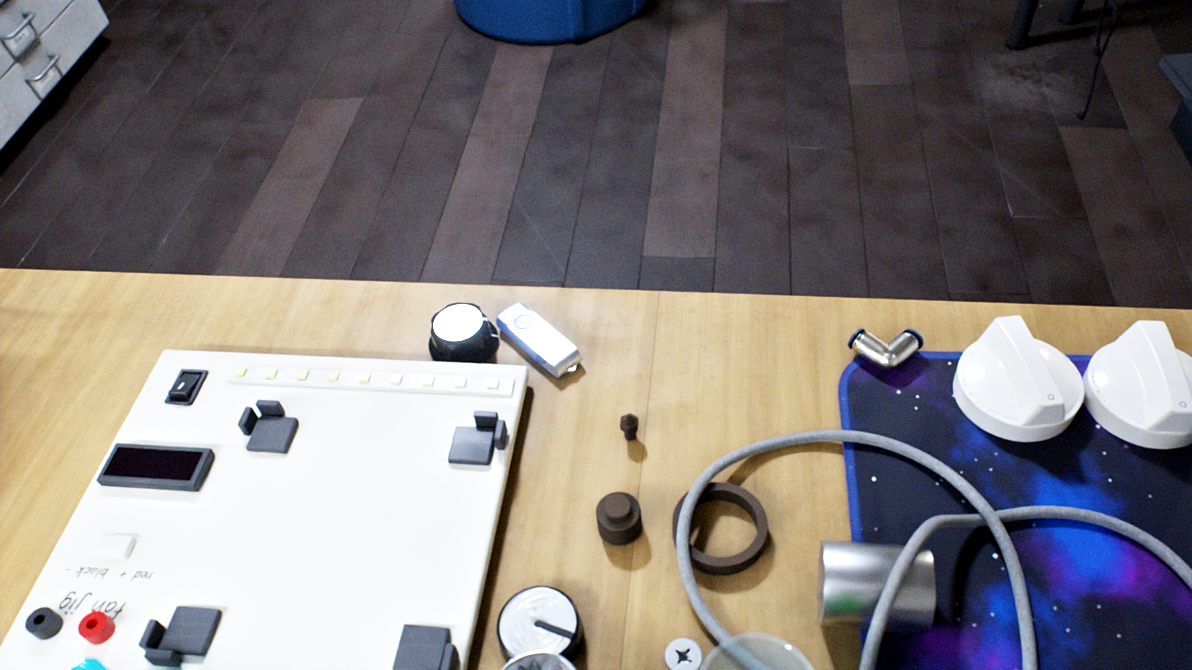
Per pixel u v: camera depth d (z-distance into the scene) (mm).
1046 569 387
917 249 1721
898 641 371
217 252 1844
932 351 466
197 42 2378
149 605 393
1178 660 359
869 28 2216
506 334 491
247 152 2055
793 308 495
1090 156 1860
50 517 440
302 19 2418
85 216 1946
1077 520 401
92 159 2076
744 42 2211
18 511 443
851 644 374
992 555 393
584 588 398
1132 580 381
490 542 404
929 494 414
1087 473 415
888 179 1855
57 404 485
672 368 474
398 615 383
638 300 506
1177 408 402
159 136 2117
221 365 479
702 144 1967
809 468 430
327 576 396
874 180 1855
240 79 2250
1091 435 428
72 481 452
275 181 1981
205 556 407
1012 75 2055
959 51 2128
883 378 457
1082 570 386
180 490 428
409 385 460
